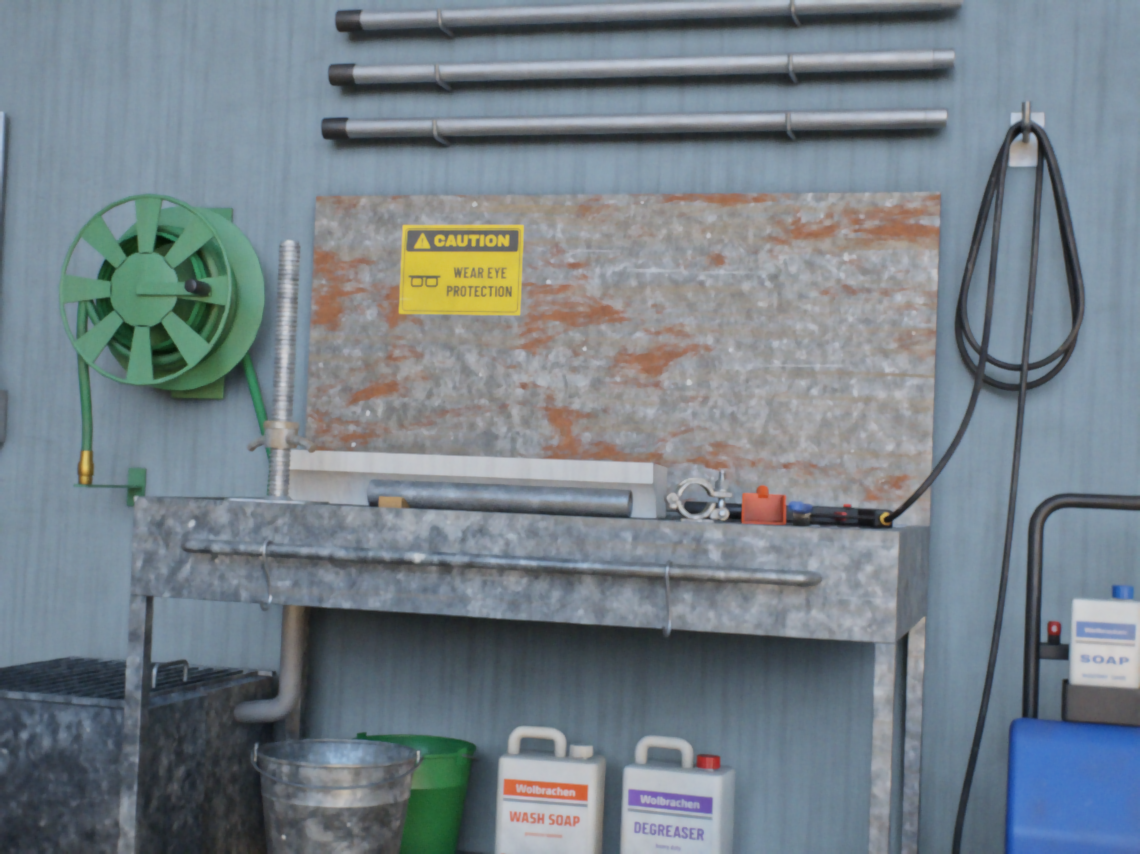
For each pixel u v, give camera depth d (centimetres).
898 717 320.1
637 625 262.7
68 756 296.7
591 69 335.1
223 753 328.5
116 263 340.8
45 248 373.2
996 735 315.2
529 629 340.1
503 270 341.6
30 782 298.5
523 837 314.7
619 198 335.8
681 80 336.6
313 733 351.5
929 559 319.8
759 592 257.9
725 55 328.4
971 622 317.3
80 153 371.9
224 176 362.4
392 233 348.3
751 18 333.4
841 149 327.6
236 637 357.1
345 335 350.2
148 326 338.3
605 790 334.5
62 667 345.9
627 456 333.2
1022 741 266.3
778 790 325.5
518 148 345.0
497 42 347.2
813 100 329.4
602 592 264.4
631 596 263.2
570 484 303.3
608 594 264.1
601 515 285.3
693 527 261.0
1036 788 262.3
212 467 360.2
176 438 362.8
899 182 324.3
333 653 351.1
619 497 283.8
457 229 344.6
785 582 251.1
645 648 333.6
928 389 318.3
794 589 256.5
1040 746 265.3
